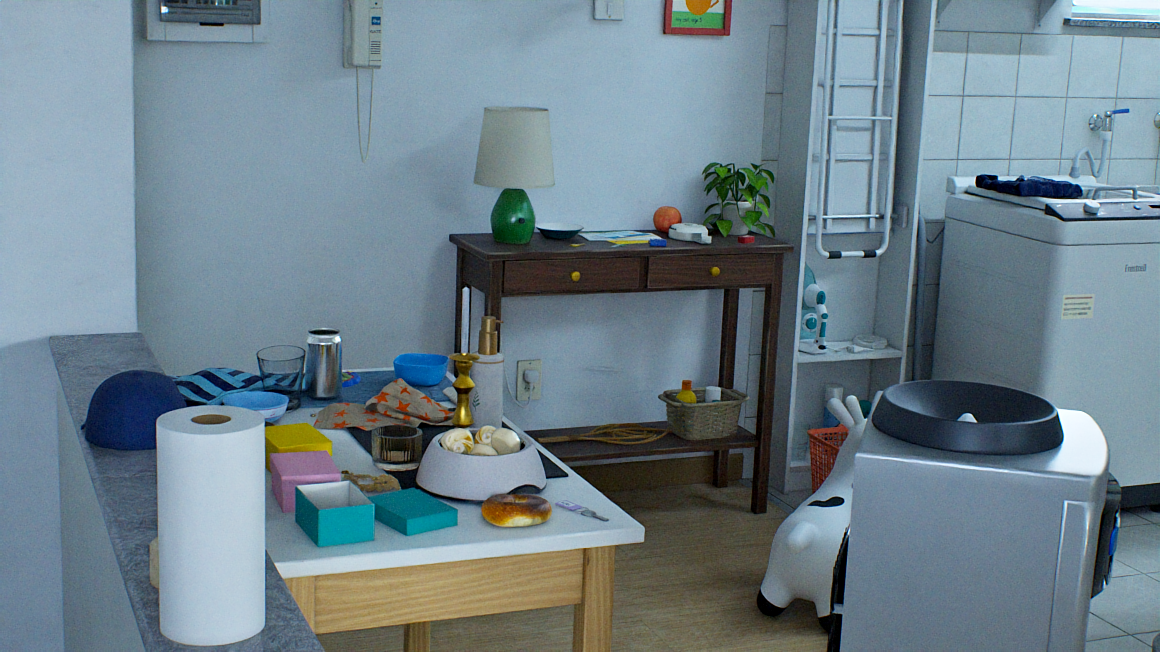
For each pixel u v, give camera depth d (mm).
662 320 4738
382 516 2222
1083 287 4466
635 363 4734
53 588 3114
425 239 4407
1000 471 1837
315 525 2125
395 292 4406
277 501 2298
